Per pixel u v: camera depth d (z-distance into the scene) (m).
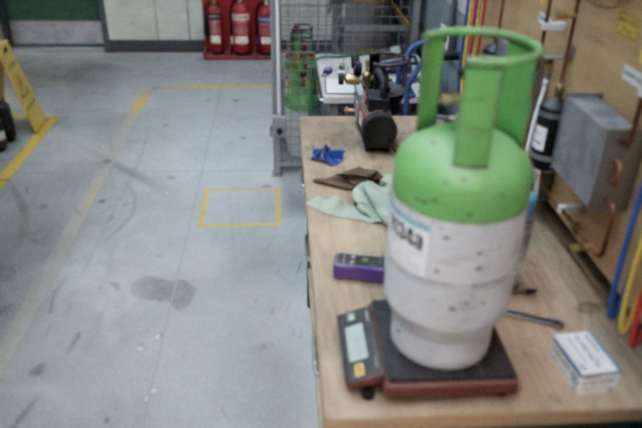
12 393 2.295
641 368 1.242
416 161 0.998
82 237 3.213
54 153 4.077
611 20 1.361
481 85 0.895
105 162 3.973
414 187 0.995
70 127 4.455
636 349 1.290
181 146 4.207
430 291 1.057
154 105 4.861
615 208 1.309
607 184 1.280
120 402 2.267
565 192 1.596
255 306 2.755
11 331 2.585
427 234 1.010
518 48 1.003
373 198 1.746
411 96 2.523
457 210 0.970
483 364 1.166
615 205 1.306
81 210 3.448
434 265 1.030
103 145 4.199
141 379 2.367
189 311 2.717
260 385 2.351
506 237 1.010
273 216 3.430
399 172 1.027
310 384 2.360
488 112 0.915
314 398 2.300
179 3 5.893
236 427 2.179
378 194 1.746
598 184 1.278
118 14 5.908
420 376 1.138
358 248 1.598
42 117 4.514
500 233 0.999
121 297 2.793
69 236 3.218
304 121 2.334
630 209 1.298
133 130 4.429
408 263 1.061
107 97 4.997
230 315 2.699
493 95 0.902
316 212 1.752
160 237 3.226
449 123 1.058
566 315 1.381
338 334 1.313
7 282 2.873
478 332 1.104
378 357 1.178
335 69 3.223
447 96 0.977
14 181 3.730
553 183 1.666
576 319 1.369
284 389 2.336
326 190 1.866
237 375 2.393
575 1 1.526
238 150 4.168
